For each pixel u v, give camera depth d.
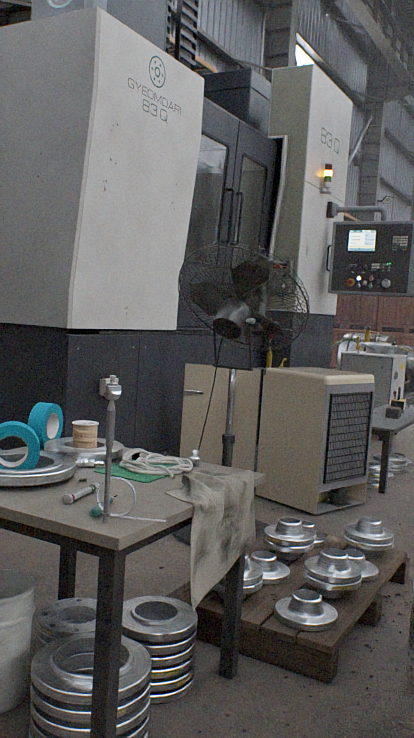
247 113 5.200
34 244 3.229
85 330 4.142
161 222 3.682
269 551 2.581
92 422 1.943
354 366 5.852
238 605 1.851
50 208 3.169
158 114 3.472
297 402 3.522
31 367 3.316
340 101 5.375
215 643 2.041
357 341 5.868
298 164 4.907
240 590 1.852
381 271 5.128
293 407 3.543
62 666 1.605
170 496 1.567
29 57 3.190
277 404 3.626
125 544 1.282
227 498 1.631
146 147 3.434
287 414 3.574
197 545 1.558
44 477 1.549
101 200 3.211
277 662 1.941
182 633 1.732
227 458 3.010
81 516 1.378
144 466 1.798
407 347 9.490
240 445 3.786
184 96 3.669
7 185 3.298
